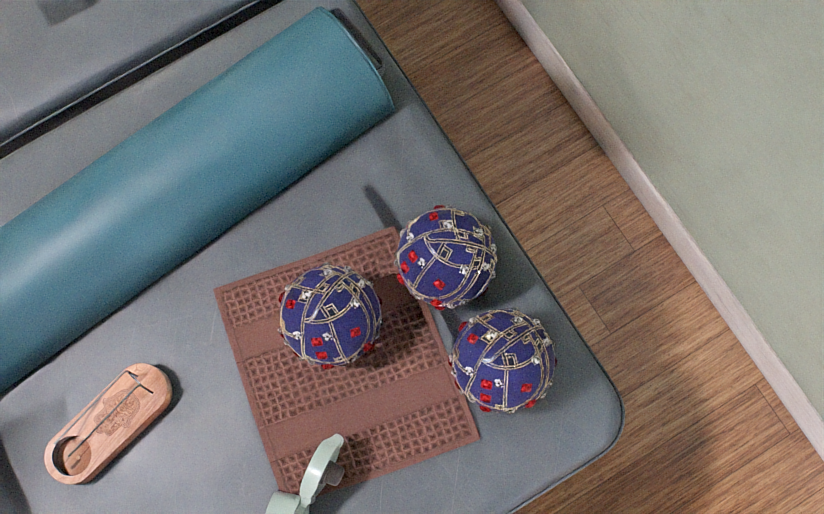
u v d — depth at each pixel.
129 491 0.968
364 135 1.063
